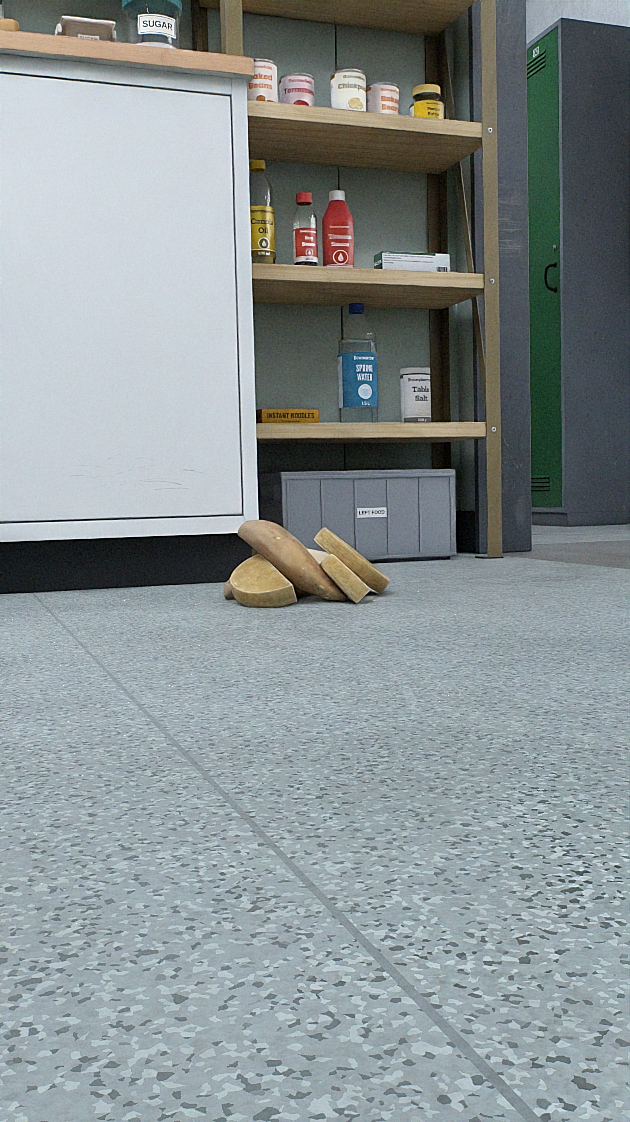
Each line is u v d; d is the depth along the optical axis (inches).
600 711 30.60
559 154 150.65
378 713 31.05
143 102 70.36
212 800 22.77
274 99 87.66
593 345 153.43
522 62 98.43
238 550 76.20
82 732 29.53
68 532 70.32
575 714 30.29
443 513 92.40
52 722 30.91
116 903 17.21
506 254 98.99
